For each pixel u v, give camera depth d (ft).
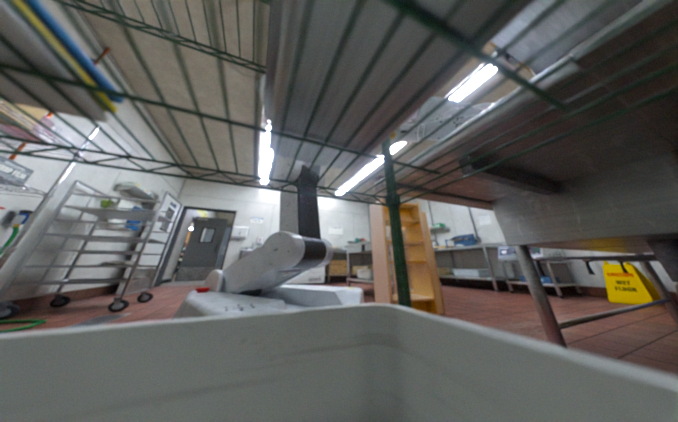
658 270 6.813
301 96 0.618
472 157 1.741
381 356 0.826
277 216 15.974
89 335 0.567
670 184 1.656
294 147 0.886
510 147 1.614
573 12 1.851
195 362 0.623
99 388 0.530
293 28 0.441
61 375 0.517
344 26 0.437
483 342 0.538
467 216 13.450
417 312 0.783
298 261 1.952
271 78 0.818
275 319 0.759
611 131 1.421
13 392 0.480
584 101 1.161
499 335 0.527
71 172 6.002
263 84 2.363
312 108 0.666
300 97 0.622
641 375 0.335
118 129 7.466
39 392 0.494
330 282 14.494
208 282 2.303
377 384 0.780
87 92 0.639
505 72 0.518
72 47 0.540
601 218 1.963
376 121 0.726
